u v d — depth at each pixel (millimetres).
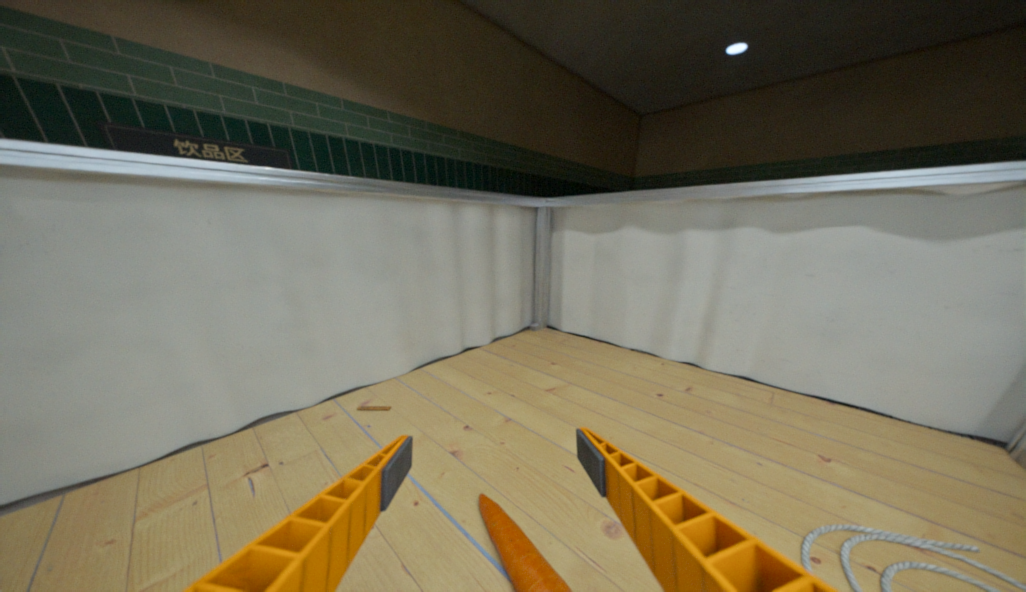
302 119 1236
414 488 553
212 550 447
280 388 763
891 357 748
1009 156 1875
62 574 416
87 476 569
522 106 2021
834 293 768
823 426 727
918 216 659
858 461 618
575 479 573
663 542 70
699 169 2934
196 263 604
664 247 1023
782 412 782
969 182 571
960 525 485
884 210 682
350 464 609
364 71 1345
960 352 664
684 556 62
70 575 415
